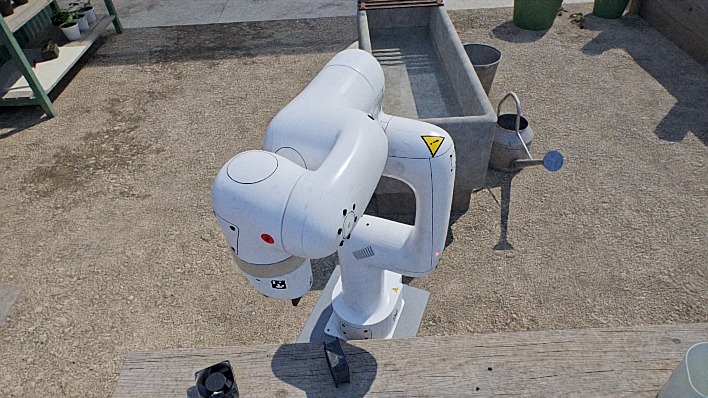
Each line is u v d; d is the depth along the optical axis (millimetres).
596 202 2191
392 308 852
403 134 564
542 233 2062
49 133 2842
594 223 2093
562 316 1751
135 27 4021
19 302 1912
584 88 2950
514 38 3527
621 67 3127
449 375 760
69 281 1982
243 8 4238
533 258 1961
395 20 2861
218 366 769
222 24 3983
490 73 2754
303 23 3921
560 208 2172
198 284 1939
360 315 841
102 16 3813
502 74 3129
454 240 2055
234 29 3892
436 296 1842
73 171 2549
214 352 810
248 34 3804
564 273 1897
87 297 1915
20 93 2911
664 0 3424
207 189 2386
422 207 604
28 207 2346
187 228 2185
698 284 1829
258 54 3521
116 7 4404
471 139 1817
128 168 2547
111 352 1724
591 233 2050
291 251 377
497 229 2092
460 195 2122
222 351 810
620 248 1980
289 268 425
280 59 3443
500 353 785
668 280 1849
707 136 2526
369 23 2869
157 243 2122
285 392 752
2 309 1884
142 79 3307
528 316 1758
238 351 809
